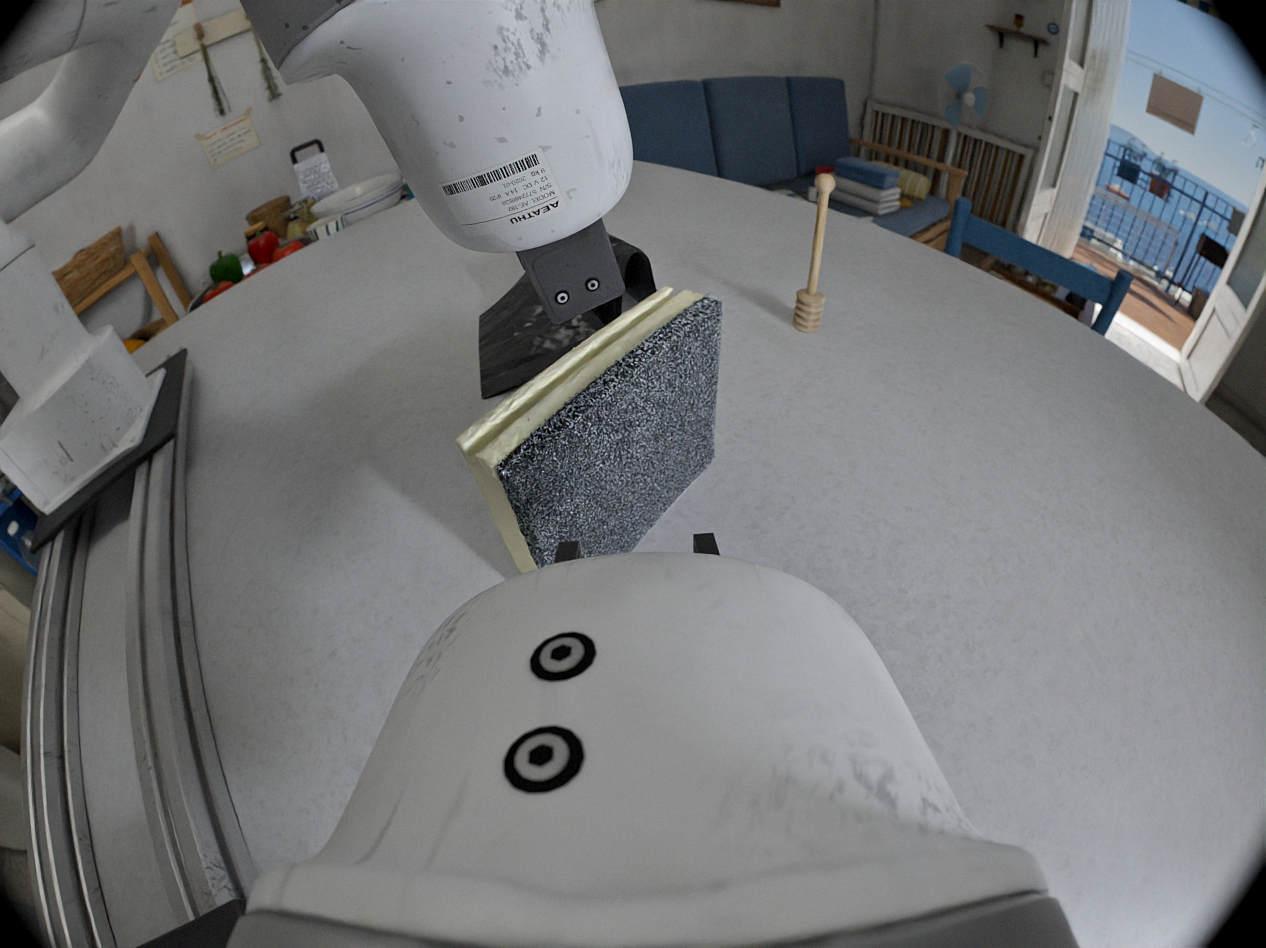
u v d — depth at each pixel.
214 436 0.308
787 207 0.497
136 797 0.129
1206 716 0.106
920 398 0.266
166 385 0.311
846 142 2.222
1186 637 0.135
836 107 2.056
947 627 0.172
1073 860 0.095
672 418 0.190
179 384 0.308
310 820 0.137
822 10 1.781
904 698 0.156
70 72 0.114
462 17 0.050
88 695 0.161
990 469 0.224
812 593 0.062
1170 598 0.151
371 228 0.603
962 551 0.195
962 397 0.264
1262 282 0.828
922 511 0.212
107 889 0.092
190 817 0.108
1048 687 0.145
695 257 0.409
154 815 0.105
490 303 0.382
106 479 0.235
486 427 0.143
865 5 1.908
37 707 0.124
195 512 0.254
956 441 0.240
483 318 0.354
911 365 0.288
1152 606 0.152
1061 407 0.252
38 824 0.082
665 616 0.052
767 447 0.249
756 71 1.829
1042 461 0.224
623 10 1.304
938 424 0.250
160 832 0.101
